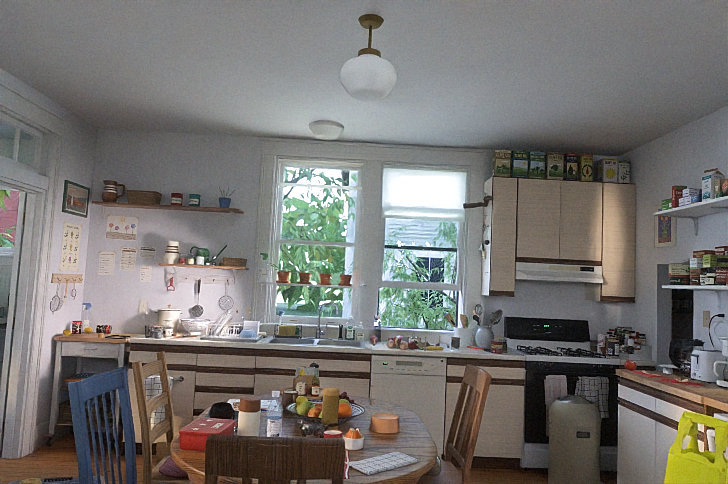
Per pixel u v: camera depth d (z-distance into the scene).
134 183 5.007
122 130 5.043
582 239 4.747
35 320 4.155
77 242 4.767
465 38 2.881
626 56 3.004
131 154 5.027
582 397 3.941
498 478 4.117
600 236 4.753
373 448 2.226
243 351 4.273
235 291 4.952
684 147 4.128
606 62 3.093
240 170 5.044
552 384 4.225
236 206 5.017
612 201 4.780
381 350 4.288
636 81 3.344
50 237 4.292
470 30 2.790
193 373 4.254
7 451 4.034
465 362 4.332
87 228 4.938
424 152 5.083
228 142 5.061
